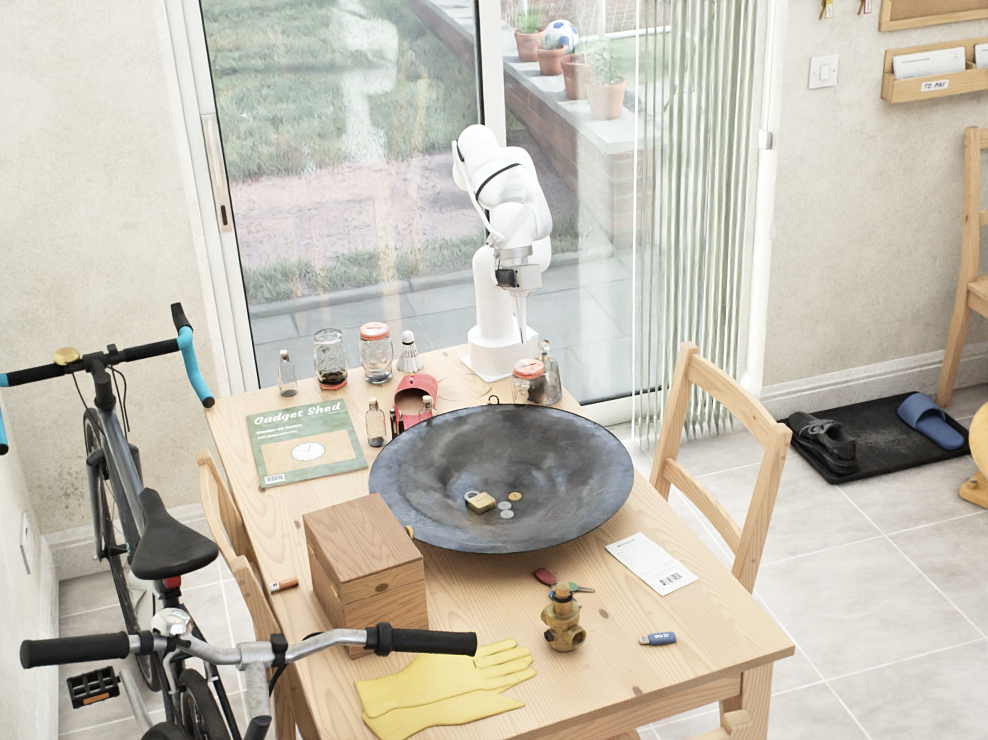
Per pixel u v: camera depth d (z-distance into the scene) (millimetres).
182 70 3007
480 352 2708
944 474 3620
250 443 2539
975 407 3933
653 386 3924
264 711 1629
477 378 2729
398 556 1929
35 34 2762
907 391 3982
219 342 3344
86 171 2930
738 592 2055
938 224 3738
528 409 2469
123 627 3202
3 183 2887
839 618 3098
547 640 1943
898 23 3367
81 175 2931
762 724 2031
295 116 6185
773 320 3720
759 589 3210
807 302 3726
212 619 3213
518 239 2451
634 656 1934
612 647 1954
